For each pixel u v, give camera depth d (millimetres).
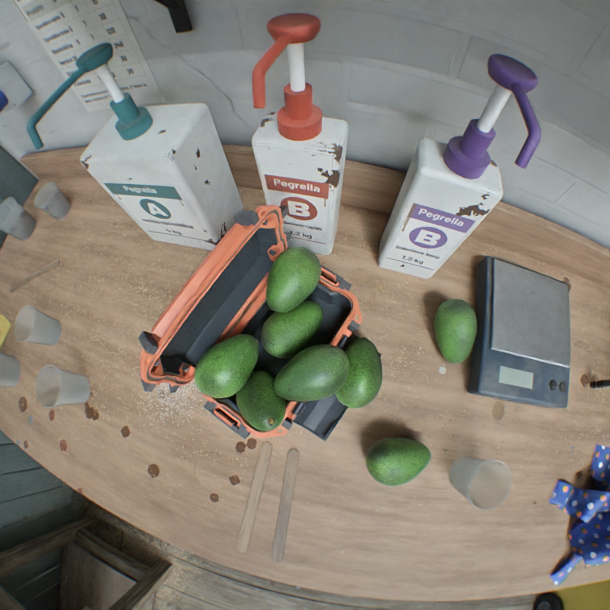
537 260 474
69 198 576
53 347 459
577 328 428
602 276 423
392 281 471
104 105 384
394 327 448
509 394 362
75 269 509
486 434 388
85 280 499
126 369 443
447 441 391
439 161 252
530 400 357
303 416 403
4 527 594
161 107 302
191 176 323
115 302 481
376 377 364
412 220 329
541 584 284
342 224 506
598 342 416
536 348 373
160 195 345
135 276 494
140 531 1069
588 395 388
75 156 503
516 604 830
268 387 353
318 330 445
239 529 363
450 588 309
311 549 350
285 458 396
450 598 302
